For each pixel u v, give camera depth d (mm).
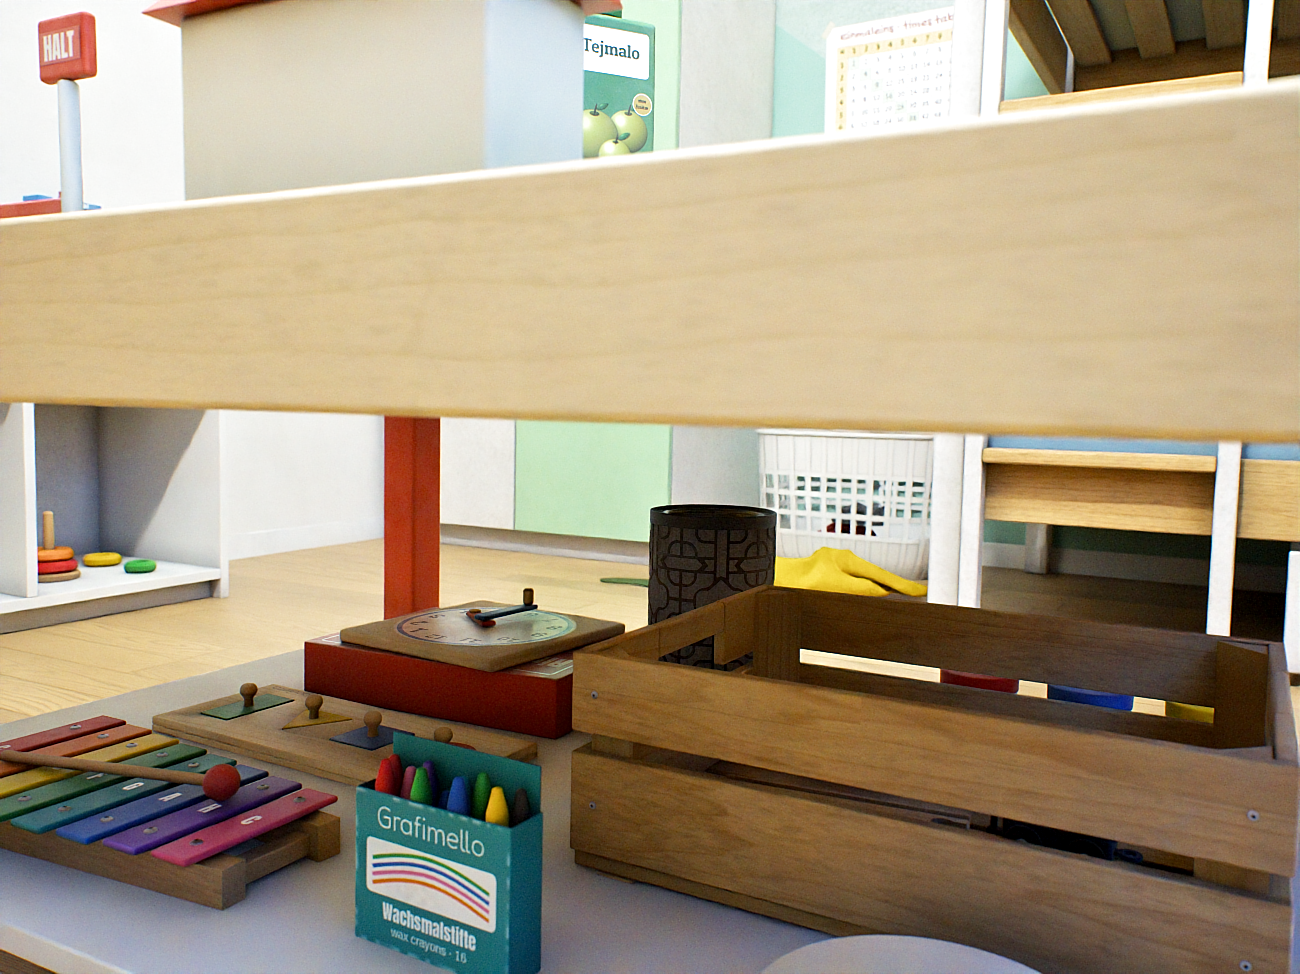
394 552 1290
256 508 2705
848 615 823
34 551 1812
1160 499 1695
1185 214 243
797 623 841
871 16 2867
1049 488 1774
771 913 573
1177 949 474
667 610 929
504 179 334
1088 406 255
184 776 659
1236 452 1604
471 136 376
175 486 2191
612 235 316
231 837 599
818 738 550
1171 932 475
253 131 428
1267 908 457
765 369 295
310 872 622
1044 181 257
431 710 921
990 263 264
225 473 2135
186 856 574
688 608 917
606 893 602
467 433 2877
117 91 2328
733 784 577
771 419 295
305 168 415
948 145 268
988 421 267
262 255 388
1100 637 736
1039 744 497
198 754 740
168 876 591
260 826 614
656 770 599
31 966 776
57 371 450
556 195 325
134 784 677
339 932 554
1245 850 459
